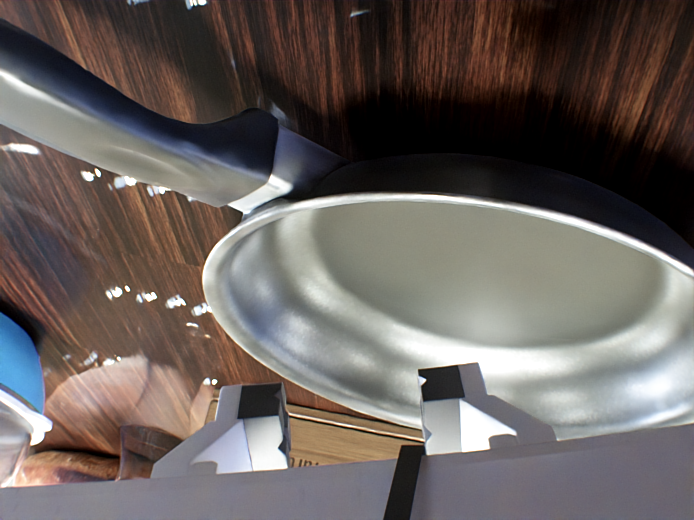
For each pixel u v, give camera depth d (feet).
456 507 0.520
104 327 1.722
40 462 2.660
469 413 0.668
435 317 1.354
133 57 0.990
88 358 1.903
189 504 0.545
